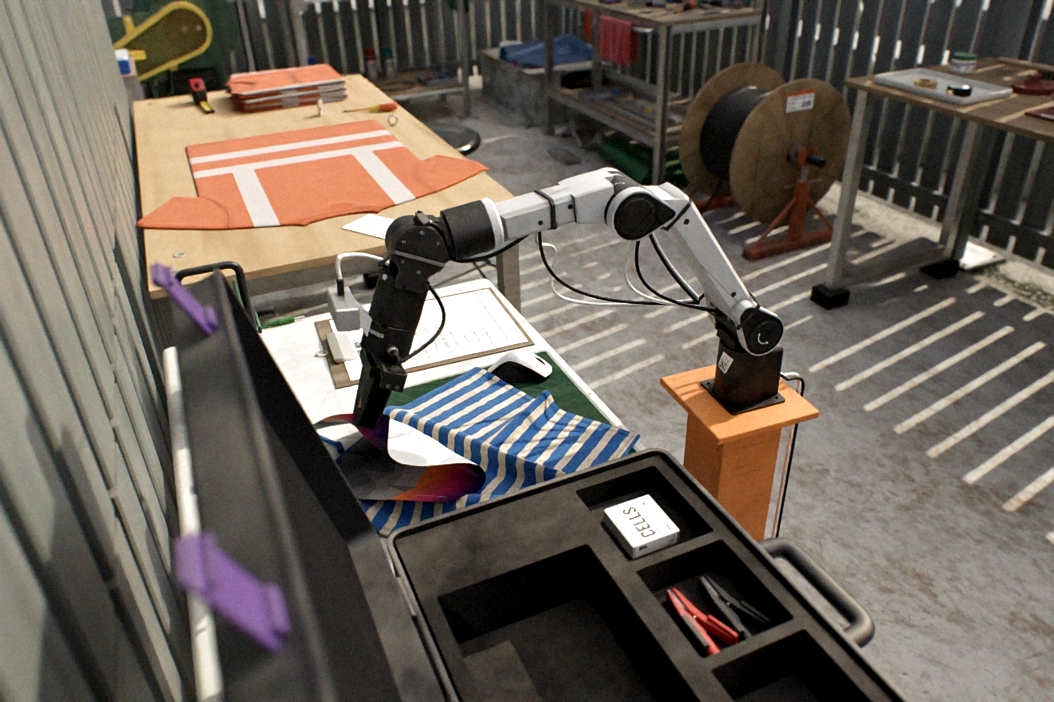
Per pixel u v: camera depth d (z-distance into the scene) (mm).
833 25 3598
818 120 3255
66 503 548
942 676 1613
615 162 4298
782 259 3308
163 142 2219
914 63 3259
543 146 4742
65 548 516
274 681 304
